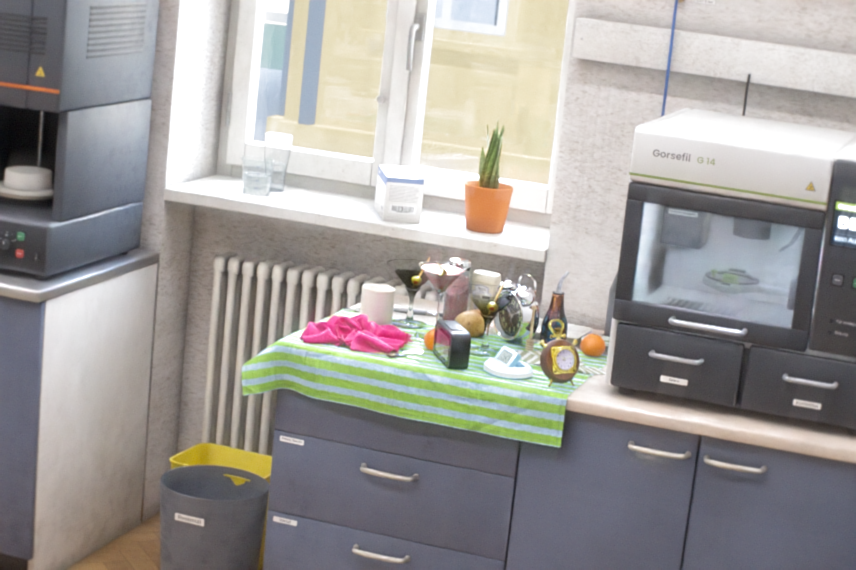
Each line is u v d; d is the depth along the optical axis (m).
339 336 4.339
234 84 5.299
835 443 3.891
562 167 4.713
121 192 4.894
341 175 5.237
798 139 4.082
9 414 4.622
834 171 3.855
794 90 4.486
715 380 4.012
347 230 5.153
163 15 5.012
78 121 4.610
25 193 4.728
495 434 4.105
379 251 5.132
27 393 4.593
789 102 4.495
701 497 4.009
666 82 4.519
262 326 5.173
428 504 4.225
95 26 4.606
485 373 4.173
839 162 3.847
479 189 4.855
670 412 4.009
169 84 5.039
